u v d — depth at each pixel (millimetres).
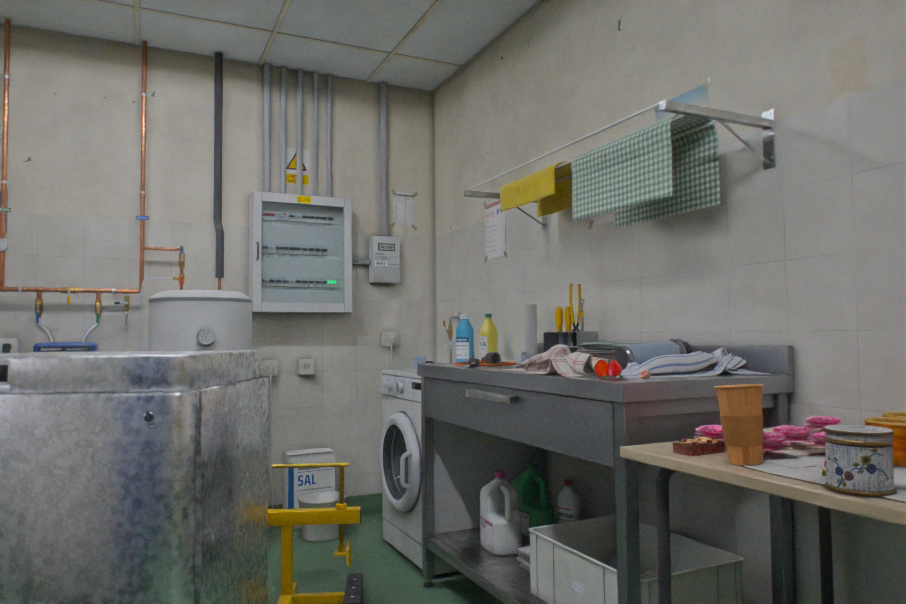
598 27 2665
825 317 1770
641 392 1619
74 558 1614
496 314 3396
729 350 2025
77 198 3313
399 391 3061
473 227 3641
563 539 2177
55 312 3250
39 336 3217
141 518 1629
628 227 2487
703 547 1950
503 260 3337
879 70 1648
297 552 3151
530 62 3128
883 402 1630
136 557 1623
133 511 1627
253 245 3518
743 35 2022
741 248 2019
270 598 2598
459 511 2852
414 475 2859
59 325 3255
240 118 3663
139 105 3452
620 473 1618
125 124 3420
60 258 3270
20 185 3213
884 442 1034
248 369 2125
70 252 3289
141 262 3343
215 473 1812
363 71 3820
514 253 3240
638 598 1601
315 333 3782
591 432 1723
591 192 2243
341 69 3788
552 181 2455
